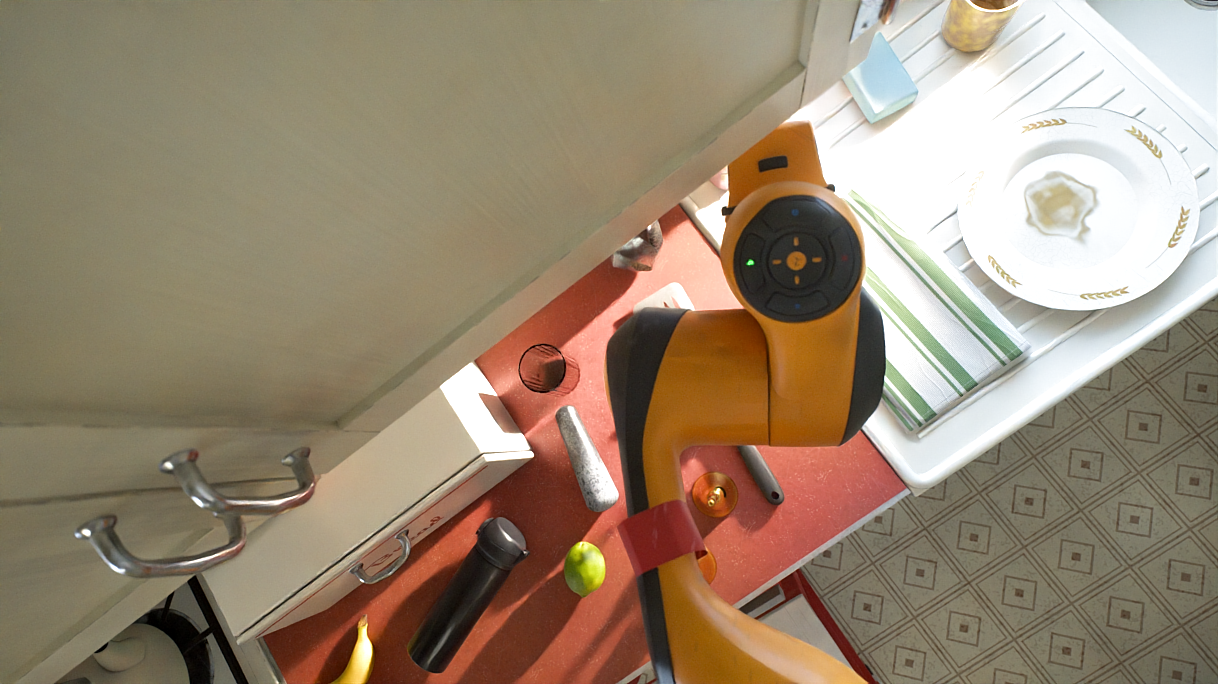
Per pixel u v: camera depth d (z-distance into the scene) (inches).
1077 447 63.42
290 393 15.07
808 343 15.60
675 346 17.64
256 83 7.85
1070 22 35.05
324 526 32.71
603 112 12.95
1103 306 32.26
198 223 9.15
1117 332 32.86
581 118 12.67
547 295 18.65
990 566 63.92
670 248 38.37
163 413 12.64
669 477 17.31
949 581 64.58
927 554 65.30
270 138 8.66
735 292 15.64
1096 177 33.59
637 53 11.97
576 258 17.62
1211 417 61.22
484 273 15.83
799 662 14.83
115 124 7.24
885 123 36.63
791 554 34.91
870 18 15.76
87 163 7.43
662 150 15.97
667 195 17.70
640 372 17.61
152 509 15.09
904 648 64.79
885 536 66.36
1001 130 34.23
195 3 6.67
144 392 11.71
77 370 10.19
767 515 35.41
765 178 19.96
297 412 16.13
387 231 11.99
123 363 10.70
